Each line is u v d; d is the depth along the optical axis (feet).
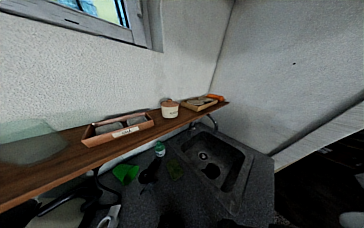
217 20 1.278
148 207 0.955
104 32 0.782
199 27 1.139
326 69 0.944
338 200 2.666
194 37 1.165
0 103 0.516
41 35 0.496
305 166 3.712
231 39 1.492
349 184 3.102
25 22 0.452
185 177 1.257
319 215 2.351
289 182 3.099
